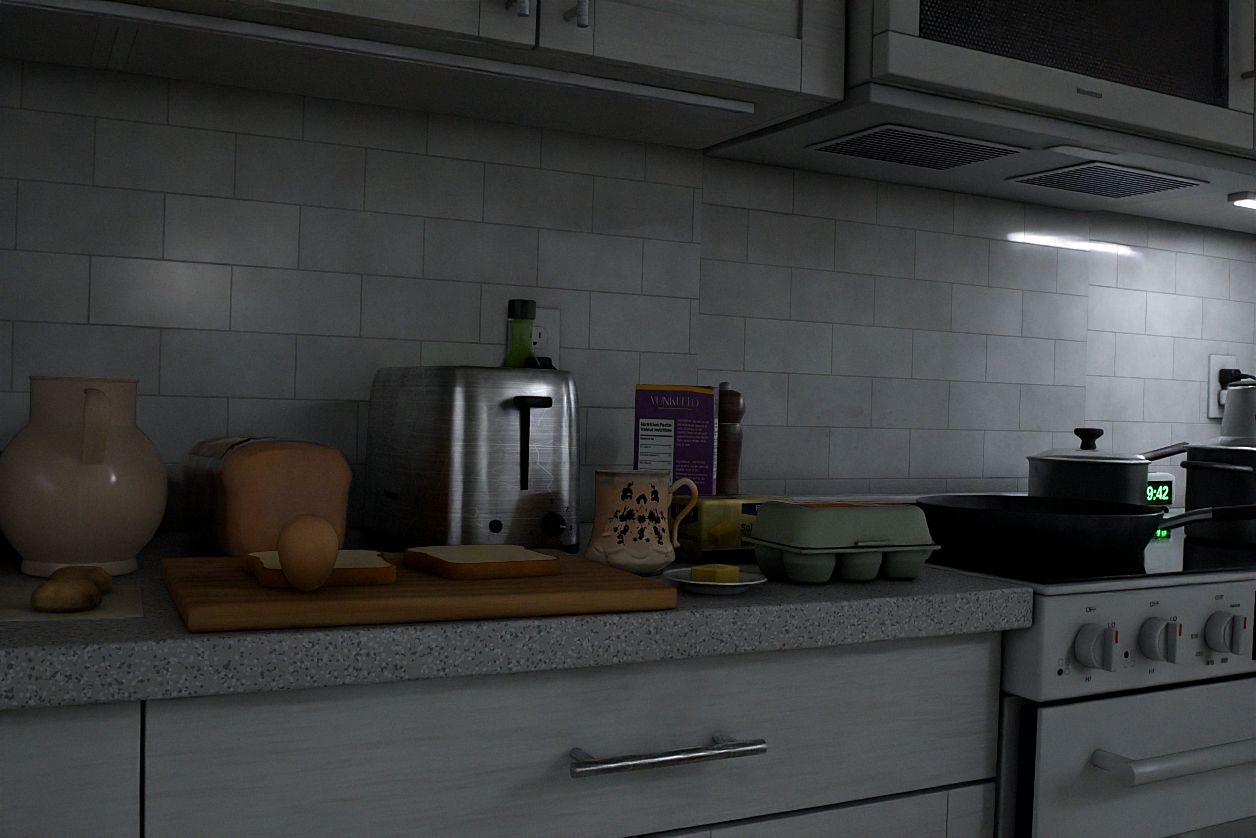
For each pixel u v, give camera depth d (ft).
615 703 3.084
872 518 3.592
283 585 2.840
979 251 6.190
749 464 5.566
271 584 2.838
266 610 2.610
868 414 5.878
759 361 5.579
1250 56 5.233
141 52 4.041
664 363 5.349
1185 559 4.263
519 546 3.446
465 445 3.739
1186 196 5.985
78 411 3.228
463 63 4.005
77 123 4.229
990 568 3.895
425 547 3.356
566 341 5.128
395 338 4.786
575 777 2.883
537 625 2.855
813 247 5.707
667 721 3.156
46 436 3.190
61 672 2.377
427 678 2.736
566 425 3.910
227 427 4.495
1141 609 3.794
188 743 2.603
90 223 4.258
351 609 2.690
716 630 3.084
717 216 5.459
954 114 4.570
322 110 4.631
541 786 2.993
